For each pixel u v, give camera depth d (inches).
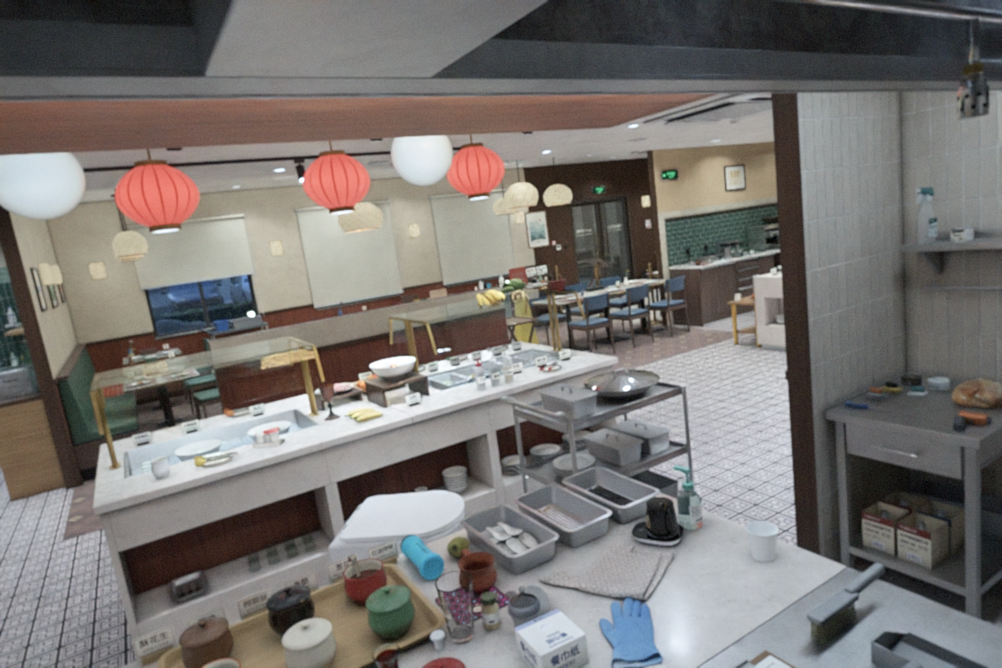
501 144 201.51
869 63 34.45
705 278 368.60
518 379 155.72
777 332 289.02
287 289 401.33
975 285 113.33
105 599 146.81
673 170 379.00
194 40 17.54
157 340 365.61
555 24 25.91
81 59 16.25
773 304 295.77
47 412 224.87
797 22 33.92
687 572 64.87
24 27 15.60
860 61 34.00
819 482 113.64
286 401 165.53
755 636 54.16
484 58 22.25
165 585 125.30
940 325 119.58
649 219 558.02
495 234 476.27
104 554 171.04
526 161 443.70
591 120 69.90
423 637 59.20
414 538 74.74
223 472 116.98
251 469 119.54
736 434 196.31
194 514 116.05
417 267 446.52
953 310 117.17
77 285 343.51
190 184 127.48
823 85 33.95
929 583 113.20
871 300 117.91
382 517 119.33
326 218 409.67
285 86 19.76
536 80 23.59
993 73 41.93
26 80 15.94
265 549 135.05
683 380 264.05
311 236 405.55
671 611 58.99
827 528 116.17
